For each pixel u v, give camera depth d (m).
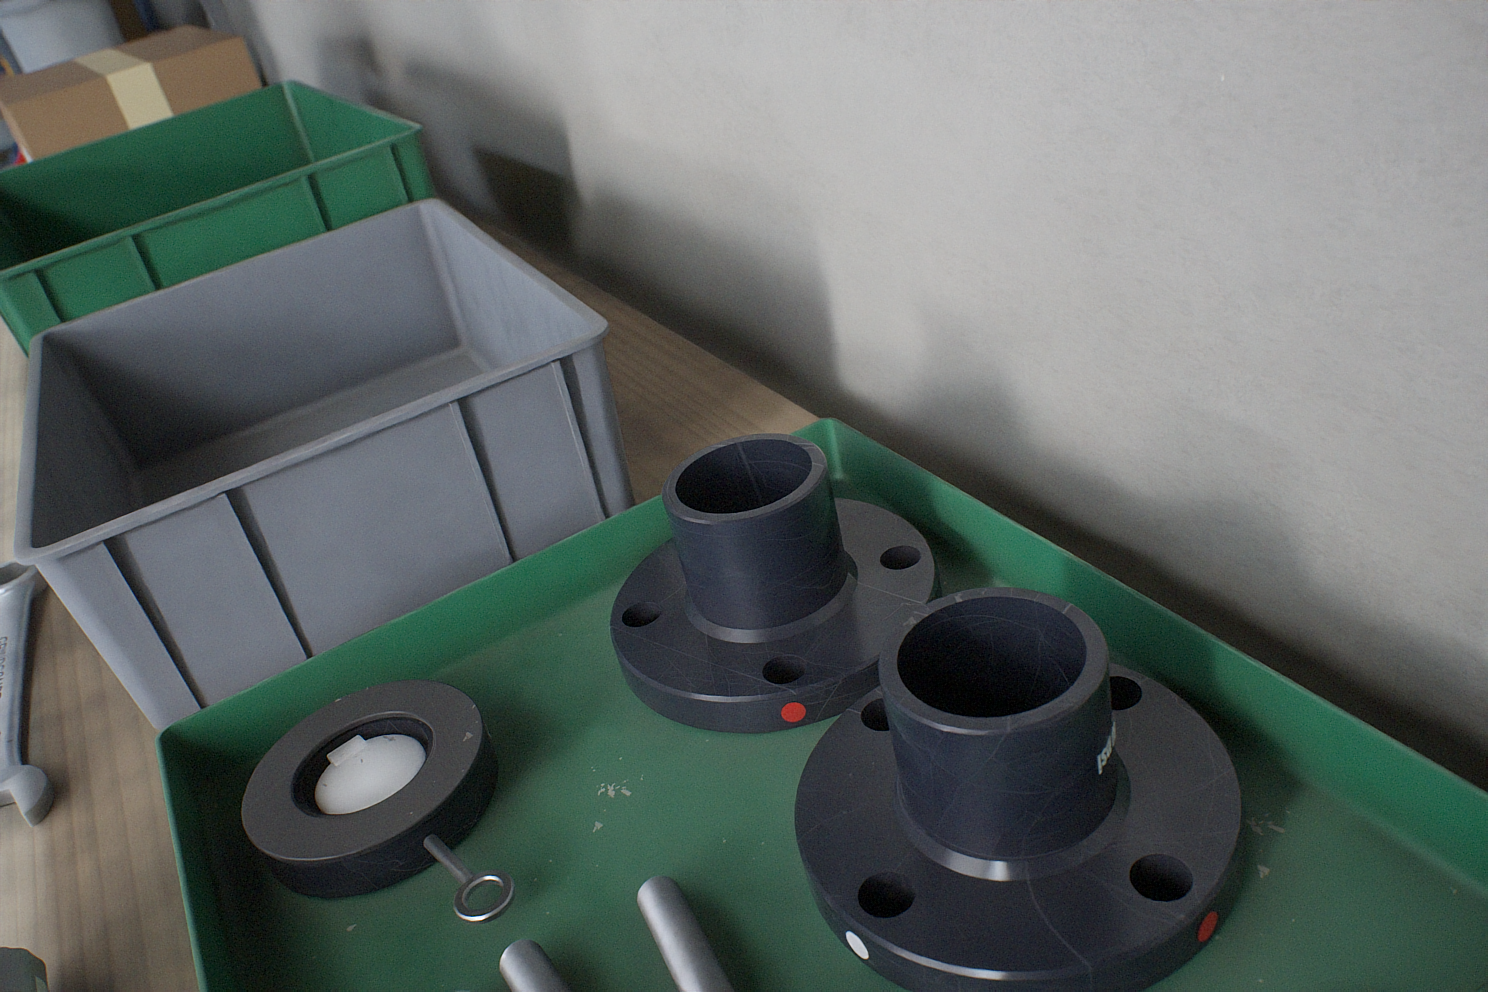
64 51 2.598
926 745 0.382
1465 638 0.449
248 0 2.396
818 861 0.416
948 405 0.703
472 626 0.593
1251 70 0.428
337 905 0.476
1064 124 0.522
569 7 0.957
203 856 0.504
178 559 0.562
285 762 0.512
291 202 0.909
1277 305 0.462
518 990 0.408
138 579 0.558
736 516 0.502
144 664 0.576
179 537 0.558
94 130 1.357
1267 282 0.461
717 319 0.955
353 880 0.472
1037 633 0.421
